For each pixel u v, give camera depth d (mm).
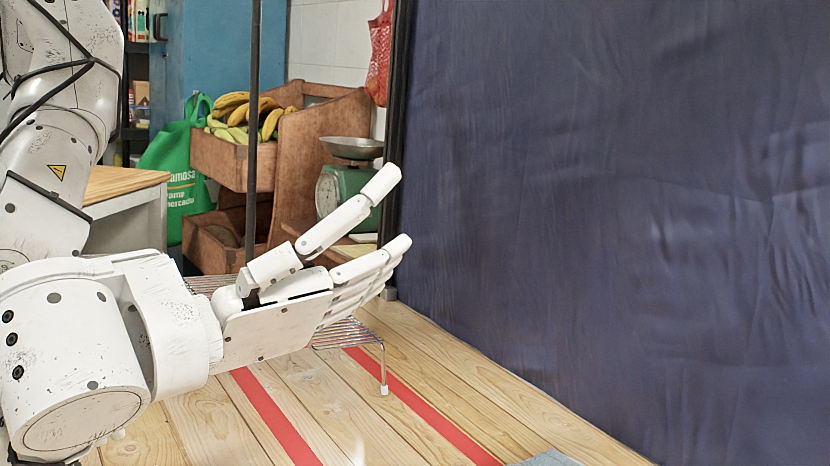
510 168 1200
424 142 1444
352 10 2688
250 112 1318
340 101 2472
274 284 480
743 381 839
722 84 850
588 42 1033
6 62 764
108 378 397
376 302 1540
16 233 552
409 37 1464
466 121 1308
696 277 894
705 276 882
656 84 932
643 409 976
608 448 992
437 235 1423
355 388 1115
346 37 2741
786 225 784
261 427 972
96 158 692
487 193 1266
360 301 582
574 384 1088
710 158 869
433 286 1445
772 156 795
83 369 393
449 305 1385
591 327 1051
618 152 991
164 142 2860
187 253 2837
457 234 1350
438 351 1293
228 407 1021
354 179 2198
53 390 383
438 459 927
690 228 899
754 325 823
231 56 3075
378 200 469
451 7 1340
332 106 2460
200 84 3033
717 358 870
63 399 381
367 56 2606
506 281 1223
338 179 2203
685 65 893
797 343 779
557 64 1093
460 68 1317
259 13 1280
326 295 494
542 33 1120
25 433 389
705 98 871
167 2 3168
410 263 1514
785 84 778
